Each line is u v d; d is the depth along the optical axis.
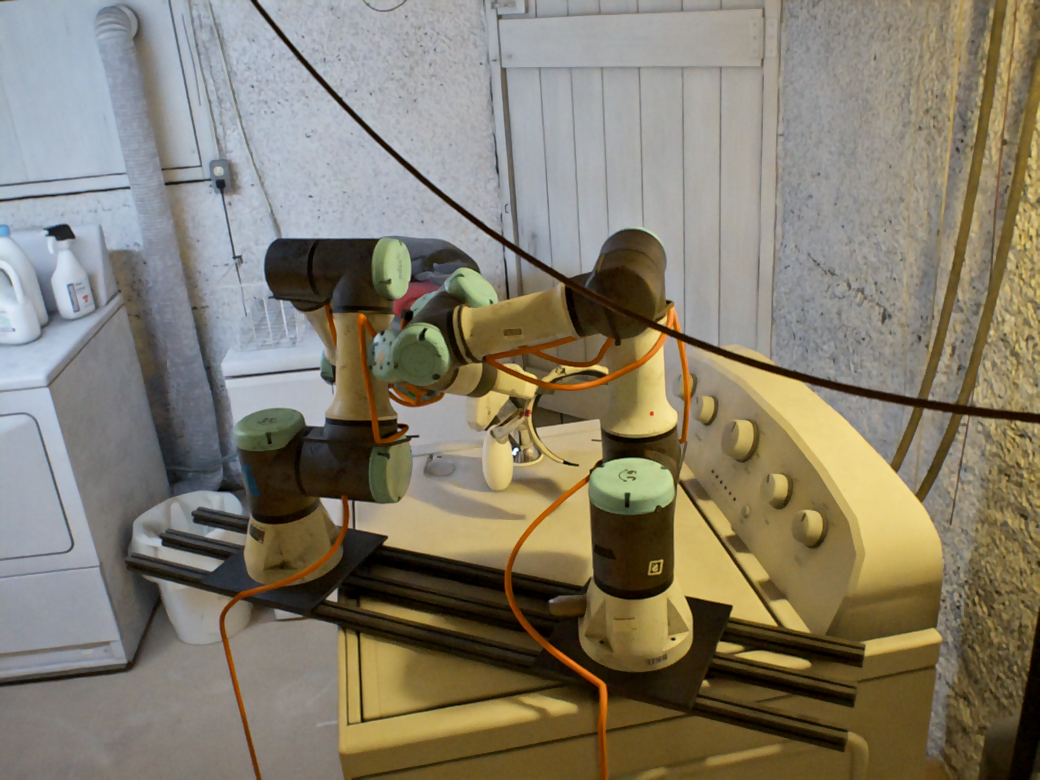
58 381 2.396
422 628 1.135
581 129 3.044
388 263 1.129
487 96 3.210
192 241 3.272
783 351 2.785
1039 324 1.586
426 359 0.974
